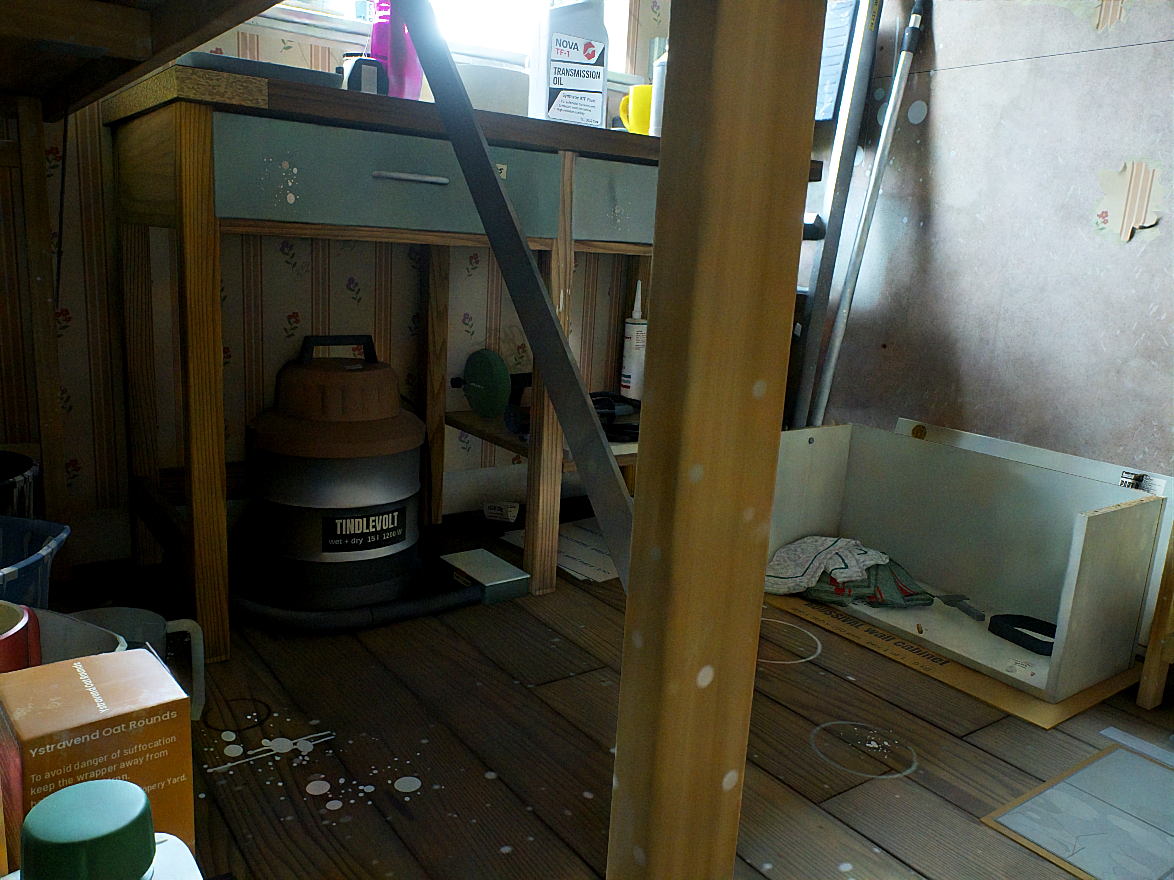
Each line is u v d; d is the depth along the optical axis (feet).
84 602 4.737
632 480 7.539
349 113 4.029
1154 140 5.035
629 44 6.921
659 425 0.730
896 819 3.410
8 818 1.129
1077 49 5.326
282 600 4.872
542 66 5.191
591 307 7.225
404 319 6.324
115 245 5.202
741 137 0.671
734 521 0.754
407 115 4.184
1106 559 4.365
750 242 0.699
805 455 5.898
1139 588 4.665
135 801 0.859
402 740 3.744
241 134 3.875
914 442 5.735
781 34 0.673
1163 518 5.006
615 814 0.821
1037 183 5.575
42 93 4.609
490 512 6.599
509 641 4.716
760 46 0.664
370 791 3.380
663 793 0.774
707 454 0.719
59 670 1.139
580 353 7.256
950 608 5.361
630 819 0.803
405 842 3.124
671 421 0.718
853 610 5.278
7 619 1.767
